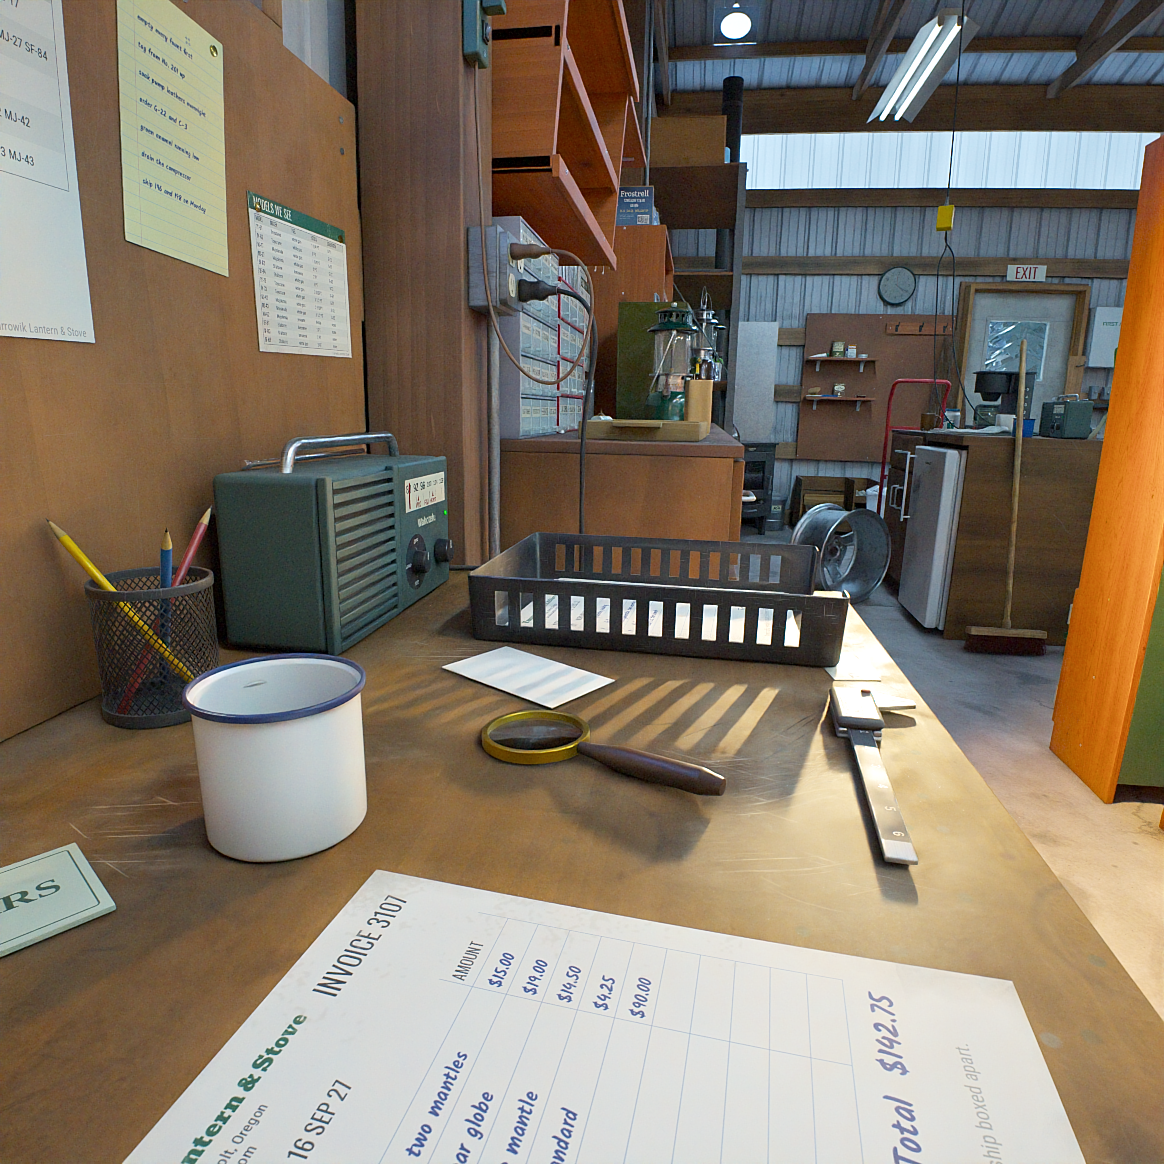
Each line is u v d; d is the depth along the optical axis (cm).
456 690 56.9
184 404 61.5
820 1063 24.2
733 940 30.1
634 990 27.4
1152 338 172.5
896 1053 24.5
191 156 59.8
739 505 113.2
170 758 44.8
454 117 88.6
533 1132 21.6
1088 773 191.8
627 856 36.0
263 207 70.4
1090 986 27.4
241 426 69.7
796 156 580.5
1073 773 199.2
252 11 68.1
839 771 44.9
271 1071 23.4
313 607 62.1
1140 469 175.9
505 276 94.2
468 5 85.7
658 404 212.3
